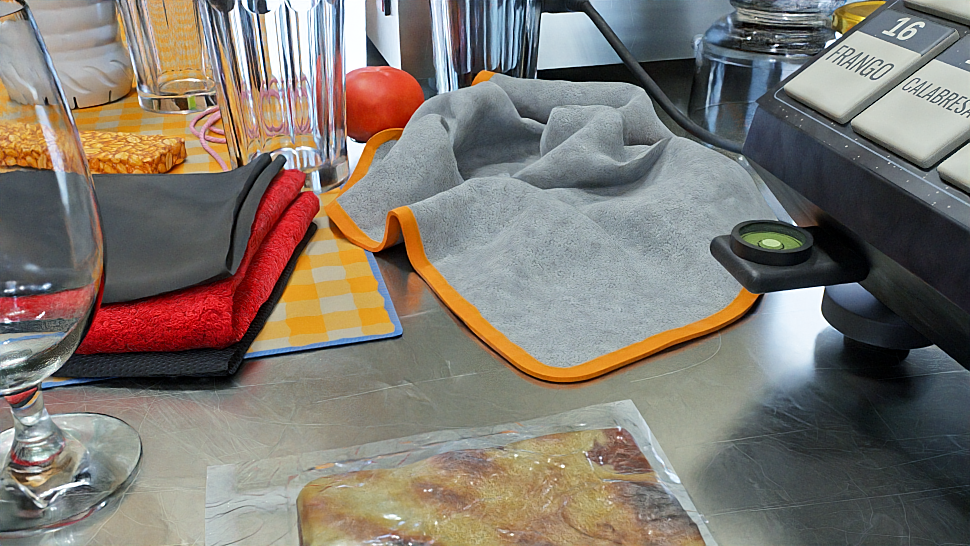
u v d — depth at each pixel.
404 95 0.532
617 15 0.663
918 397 0.325
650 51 0.683
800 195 0.306
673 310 0.377
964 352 0.273
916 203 0.253
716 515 0.271
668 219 0.414
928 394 0.327
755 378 0.337
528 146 0.548
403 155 0.452
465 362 0.347
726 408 0.320
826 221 0.302
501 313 0.373
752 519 0.269
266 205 0.410
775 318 0.376
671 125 0.610
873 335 0.341
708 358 0.349
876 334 0.340
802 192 0.304
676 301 0.384
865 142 0.283
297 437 0.305
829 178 0.291
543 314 0.374
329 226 0.458
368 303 0.386
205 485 0.283
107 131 0.595
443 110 0.501
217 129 0.588
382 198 0.444
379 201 0.444
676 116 0.542
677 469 0.290
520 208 0.430
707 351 0.353
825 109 0.302
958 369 0.342
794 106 0.320
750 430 0.308
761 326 0.371
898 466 0.291
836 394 0.327
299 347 0.354
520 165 0.512
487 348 0.356
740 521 0.268
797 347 0.356
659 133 0.514
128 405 0.322
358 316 0.376
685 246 0.404
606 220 0.440
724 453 0.297
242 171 0.450
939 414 0.316
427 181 0.451
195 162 0.542
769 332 0.366
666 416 0.315
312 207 0.445
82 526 0.267
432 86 0.682
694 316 0.373
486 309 0.374
